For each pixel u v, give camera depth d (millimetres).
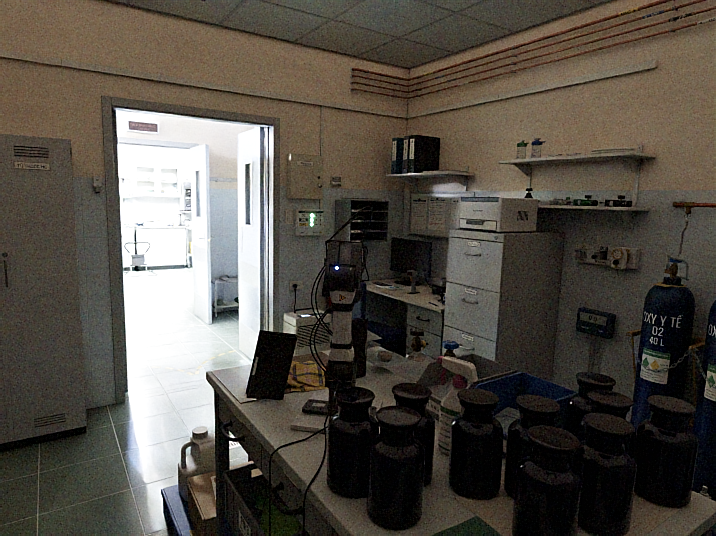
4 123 2831
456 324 3202
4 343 2626
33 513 2203
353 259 1239
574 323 3145
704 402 2312
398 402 976
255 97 3642
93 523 2147
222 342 4874
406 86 4359
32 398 2738
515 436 936
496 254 2883
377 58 4105
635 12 2719
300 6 3044
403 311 4588
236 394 1423
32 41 2851
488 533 834
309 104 3897
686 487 931
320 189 3968
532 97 3318
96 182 3103
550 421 922
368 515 896
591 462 847
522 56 3367
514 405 1334
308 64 3844
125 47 3122
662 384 2469
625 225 2831
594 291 3016
